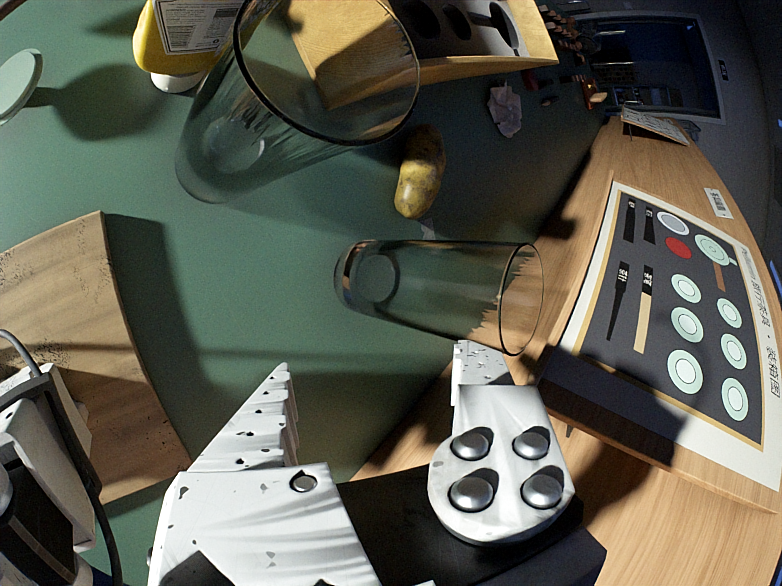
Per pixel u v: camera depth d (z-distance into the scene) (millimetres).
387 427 322
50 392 59
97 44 79
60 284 103
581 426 172
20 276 79
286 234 218
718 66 957
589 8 1563
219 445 56
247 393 211
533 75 463
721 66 922
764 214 1356
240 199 189
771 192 1128
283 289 222
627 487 171
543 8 503
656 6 1041
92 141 106
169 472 158
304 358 242
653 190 512
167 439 158
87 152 106
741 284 209
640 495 158
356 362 280
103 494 116
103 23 73
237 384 204
